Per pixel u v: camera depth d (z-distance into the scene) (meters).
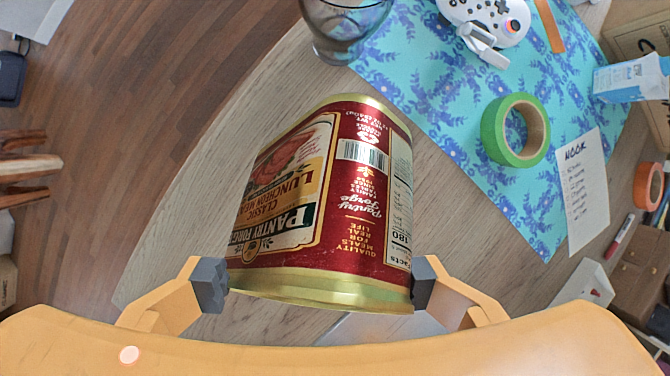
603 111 0.338
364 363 0.050
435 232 0.345
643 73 0.218
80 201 1.014
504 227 0.352
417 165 0.331
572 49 0.319
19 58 0.777
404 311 0.076
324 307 0.132
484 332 0.057
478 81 0.319
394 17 0.302
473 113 0.325
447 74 0.316
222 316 0.344
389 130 0.104
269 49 0.992
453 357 0.050
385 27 0.303
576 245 0.366
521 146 0.335
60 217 1.014
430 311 0.094
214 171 0.316
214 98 1.005
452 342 0.055
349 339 0.348
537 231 0.356
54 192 0.993
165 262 0.328
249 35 0.977
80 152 0.982
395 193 0.094
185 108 1.001
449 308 0.086
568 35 0.315
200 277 0.084
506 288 0.368
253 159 0.317
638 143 0.355
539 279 0.372
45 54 0.874
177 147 1.022
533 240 0.358
